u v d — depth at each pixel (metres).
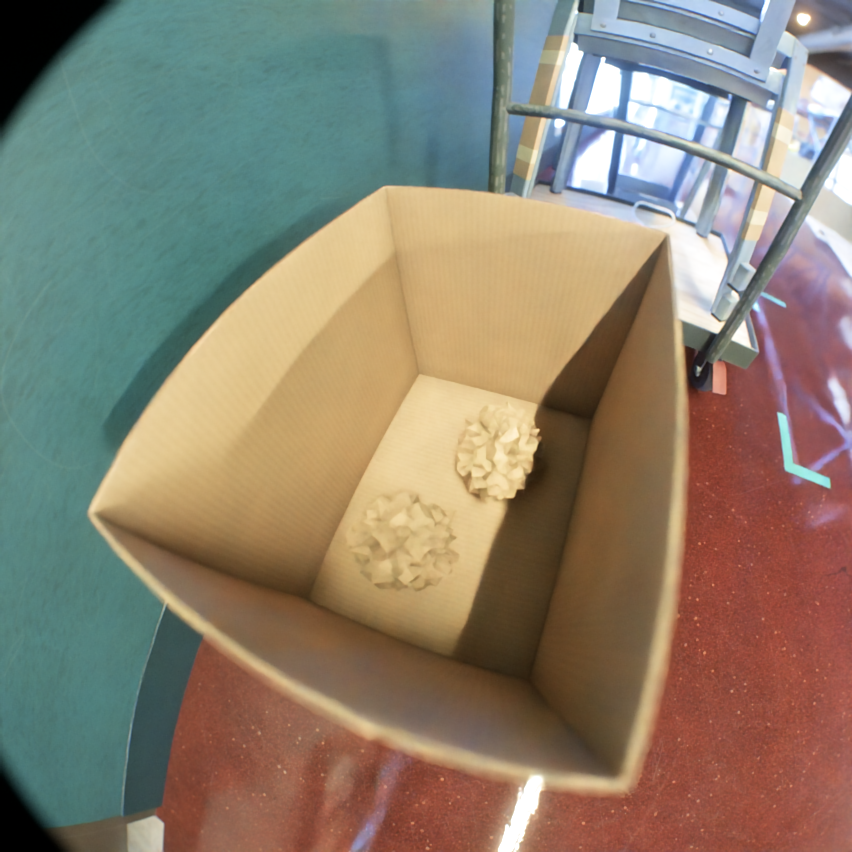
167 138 0.121
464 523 0.475
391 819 0.262
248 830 0.195
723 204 1.428
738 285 0.490
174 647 0.279
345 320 0.345
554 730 0.156
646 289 0.350
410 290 0.442
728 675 0.388
